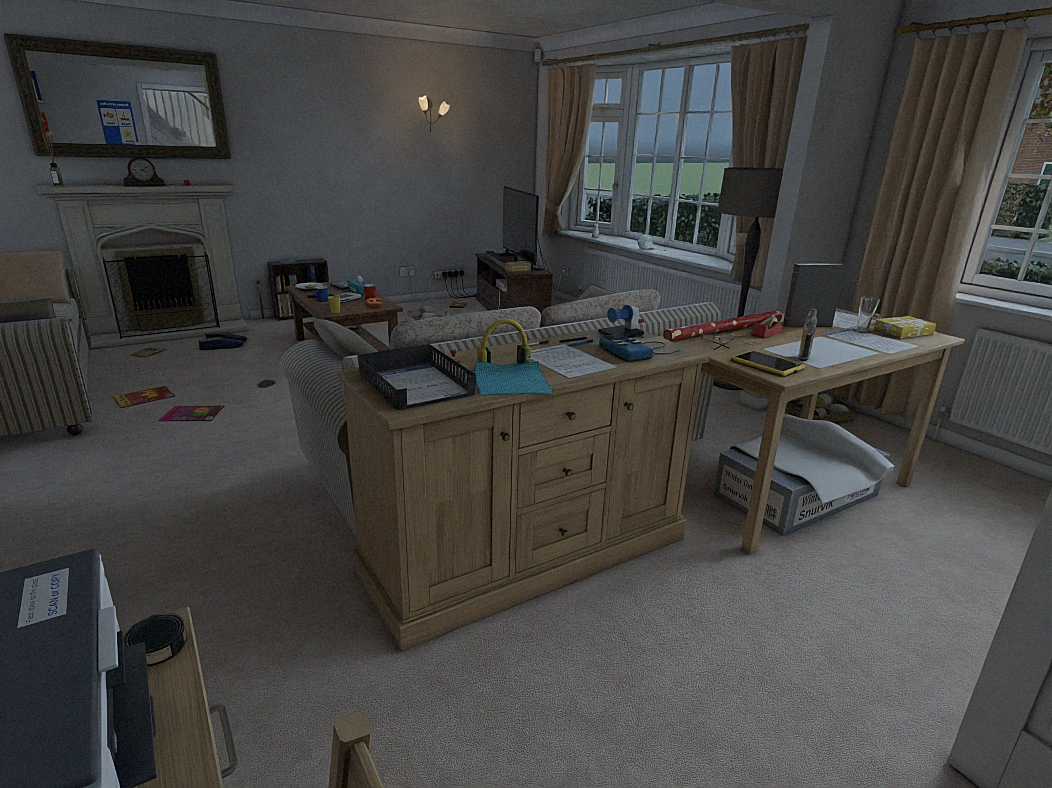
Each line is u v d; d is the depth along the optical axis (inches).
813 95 129.16
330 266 224.34
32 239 179.53
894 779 65.92
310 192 212.78
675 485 98.78
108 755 28.46
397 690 74.32
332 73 204.42
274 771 64.85
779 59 153.04
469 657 79.17
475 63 227.16
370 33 206.04
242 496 112.43
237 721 70.14
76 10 168.74
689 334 106.22
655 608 88.22
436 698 73.40
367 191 222.34
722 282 181.61
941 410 137.60
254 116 197.16
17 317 122.71
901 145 133.94
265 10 188.52
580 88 216.57
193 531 102.48
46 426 128.11
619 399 85.94
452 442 74.22
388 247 232.96
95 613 33.49
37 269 159.80
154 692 37.96
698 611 87.91
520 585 86.96
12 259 158.80
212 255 198.50
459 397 74.44
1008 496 119.22
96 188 176.64
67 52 169.03
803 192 136.27
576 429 83.62
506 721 70.78
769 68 156.54
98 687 29.92
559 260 250.72
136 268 193.19
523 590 87.61
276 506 109.70
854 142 139.39
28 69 166.65
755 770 66.24
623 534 96.10
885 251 139.20
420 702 72.84
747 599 90.49
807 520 107.66
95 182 182.45
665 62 203.24
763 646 82.24
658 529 99.33
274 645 80.36
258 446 130.16
